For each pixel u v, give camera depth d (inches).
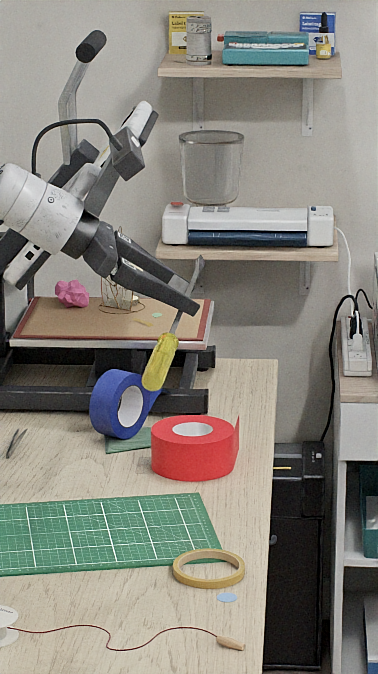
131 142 80.54
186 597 80.14
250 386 108.97
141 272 81.30
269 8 140.63
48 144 145.21
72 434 100.80
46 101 144.13
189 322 105.73
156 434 94.48
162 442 93.80
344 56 141.38
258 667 73.63
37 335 103.26
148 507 90.05
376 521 140.07
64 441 99.70
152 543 85.68
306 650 145.75
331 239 134.11
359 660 142.17
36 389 103.93
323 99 142.54
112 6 141.43
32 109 144.41
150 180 145.54
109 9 141.52
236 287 147.81
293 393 150.31
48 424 102.42
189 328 104.53
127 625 77.43
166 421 96.44
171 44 139.74
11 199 80.40
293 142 143.77
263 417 103.49
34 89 143.90
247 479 94.05
